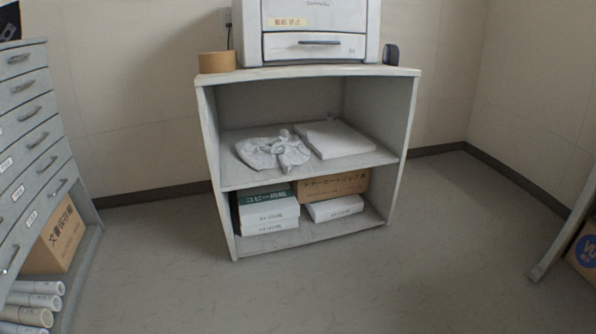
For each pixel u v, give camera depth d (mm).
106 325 539
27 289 469
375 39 640
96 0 627
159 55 836
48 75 544
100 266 737
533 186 1089
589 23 522
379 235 936
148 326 573
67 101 762
